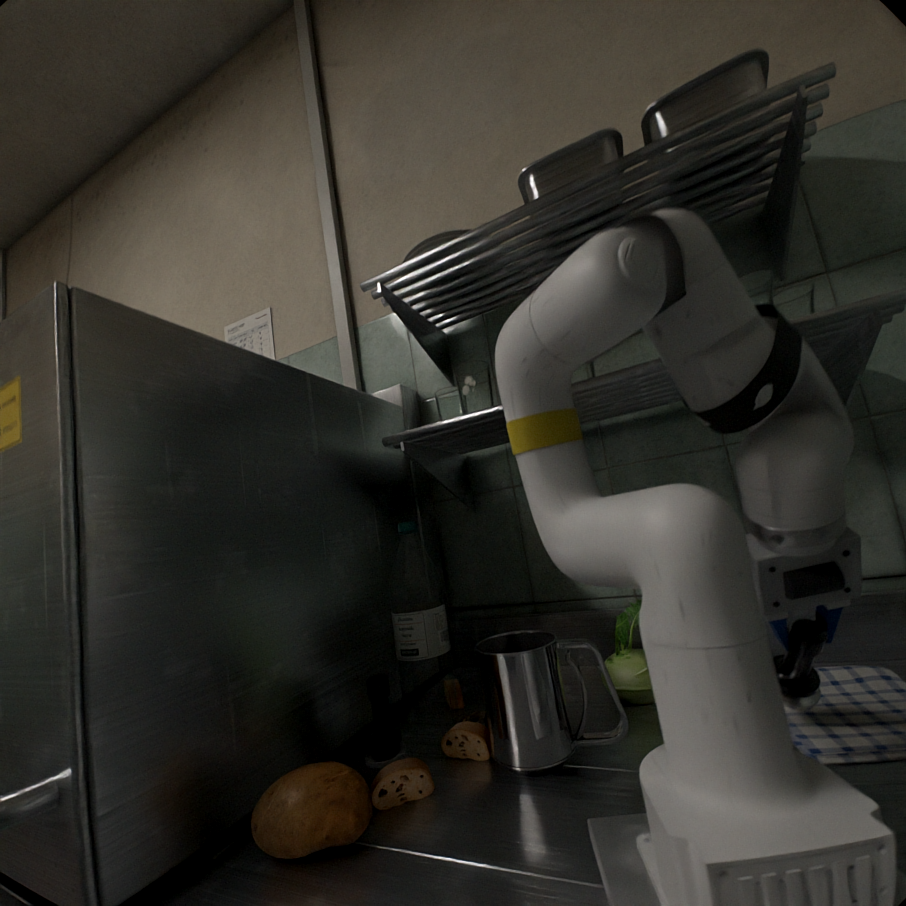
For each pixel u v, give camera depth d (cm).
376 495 84.7
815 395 41.2
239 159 143.5
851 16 74.7
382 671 76.0
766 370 36.6
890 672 60.1
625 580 35.2
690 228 35.8
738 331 36.6
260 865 44.0
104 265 174.8
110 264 172.9
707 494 31.3
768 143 64.8
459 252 78.3
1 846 43.4
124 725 41.8
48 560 41.6
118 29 135.0
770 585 44.7
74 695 39.1
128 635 43.6
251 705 53.5
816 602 45.1
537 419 42.4
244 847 47.3
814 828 25.2
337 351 121.0
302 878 41.3
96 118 161.1
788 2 79.5
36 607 42.1
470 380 78.0
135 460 47.5
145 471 48.1
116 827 39.6
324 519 70.7
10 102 149.1
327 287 124.1
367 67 122.5
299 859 44.0
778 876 23.8
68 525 41.2
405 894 37.5
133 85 152.4
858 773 42.9
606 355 89.7
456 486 93.4
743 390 36.8
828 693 59.2
